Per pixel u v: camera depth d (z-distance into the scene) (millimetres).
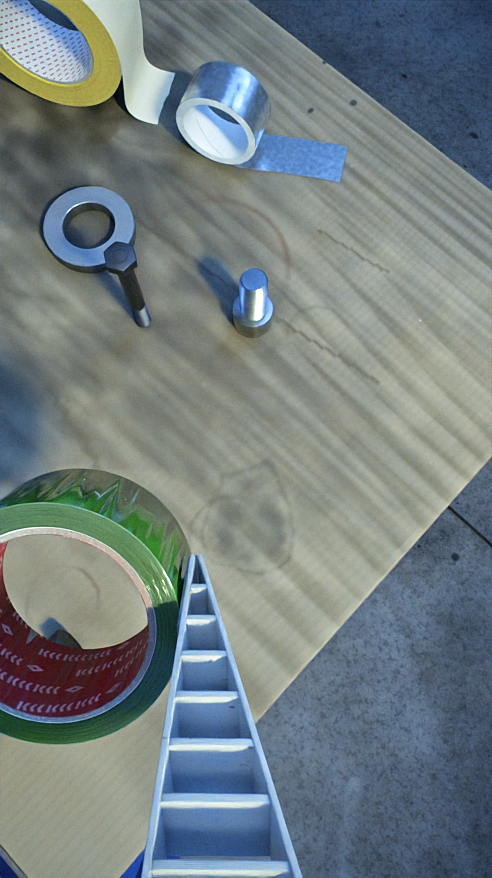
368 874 1146
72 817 400
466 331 487
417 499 453
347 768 1190
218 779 168
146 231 505
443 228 510
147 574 206
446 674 1234
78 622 429
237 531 446
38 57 511
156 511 236
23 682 229
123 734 412
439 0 1654
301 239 505
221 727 180
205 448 461
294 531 447
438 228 509
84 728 217
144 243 502
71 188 514
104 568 439
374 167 523
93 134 528
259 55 550
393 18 1638
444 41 1621
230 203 513
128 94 517
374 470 458
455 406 472
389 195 517
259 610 433
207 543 444
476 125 1557
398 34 1625
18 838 396
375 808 1174
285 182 519
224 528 446
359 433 465
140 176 518
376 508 451
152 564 206
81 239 503
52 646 256
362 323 488
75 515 202
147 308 488
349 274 498
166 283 494
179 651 187
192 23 558
